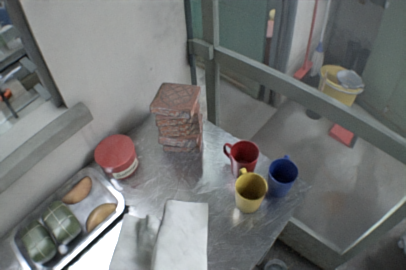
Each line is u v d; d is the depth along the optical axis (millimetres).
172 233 628
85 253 657
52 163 742
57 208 688
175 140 796
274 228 673
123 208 720
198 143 839
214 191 759
